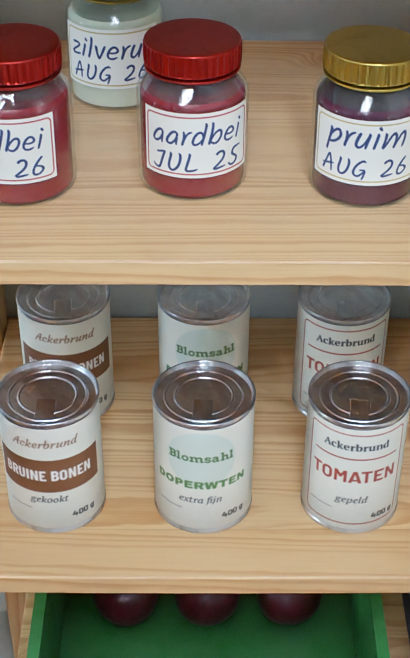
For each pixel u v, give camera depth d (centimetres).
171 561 92.8
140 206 79.7
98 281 75.6
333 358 101.1
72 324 98.9
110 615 122.9
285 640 123.8
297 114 90.3
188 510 93.9
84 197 80.6
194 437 89.3
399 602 128.5
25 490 92.9
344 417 89.9
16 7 99.2
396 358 112.8
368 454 90.4
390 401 91.5
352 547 94.1
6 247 75.8
